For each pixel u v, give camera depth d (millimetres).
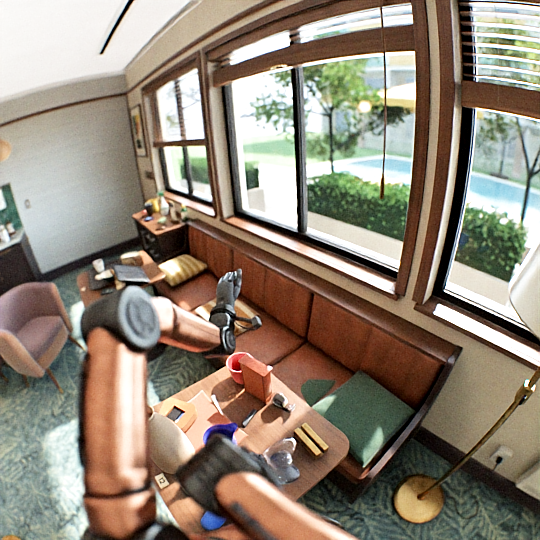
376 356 1266
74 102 2849
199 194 3088
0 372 1787
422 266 1082
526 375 806
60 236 3442
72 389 1862
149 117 2951
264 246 1982
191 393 1057
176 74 2059
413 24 673
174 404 953
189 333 502
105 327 326
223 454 296
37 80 2167
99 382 282
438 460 1263
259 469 296
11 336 1431
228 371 1157
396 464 1307
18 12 771
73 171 3250
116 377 294
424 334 1148
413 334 1157
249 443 861
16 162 2652
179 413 929
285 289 1689
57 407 1689
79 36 1519
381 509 1087
